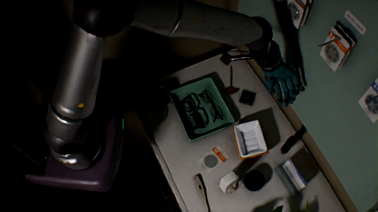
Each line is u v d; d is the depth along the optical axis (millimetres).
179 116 990
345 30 541
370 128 576
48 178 691
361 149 631
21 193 1503
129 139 1603
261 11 839
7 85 569
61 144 594
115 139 744
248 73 1102
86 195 990
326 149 790
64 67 470
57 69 949
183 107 1036
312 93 761
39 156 693
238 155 939
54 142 592
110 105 792
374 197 627
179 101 1049
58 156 647
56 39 846
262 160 925
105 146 729
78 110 531
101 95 811
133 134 1576
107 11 375
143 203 1492
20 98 612
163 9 431
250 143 928
